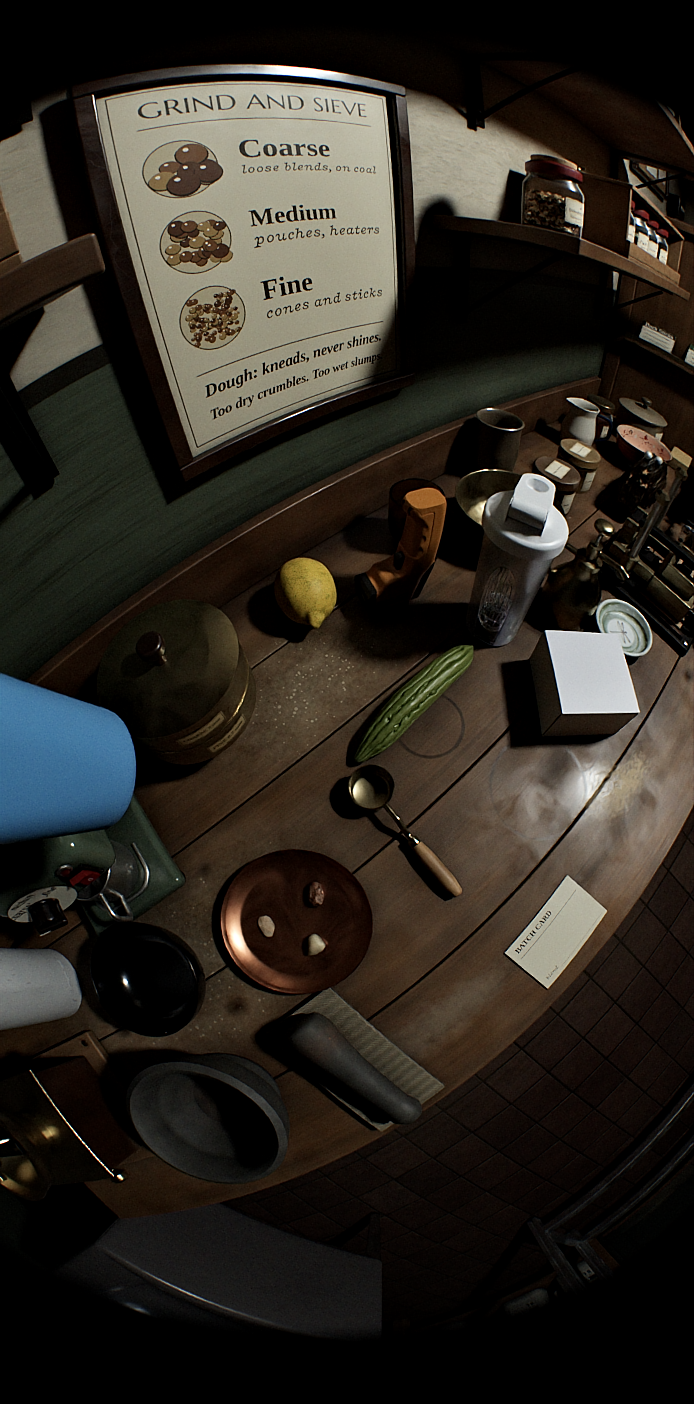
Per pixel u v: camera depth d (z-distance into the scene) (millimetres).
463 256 353
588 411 636
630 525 482
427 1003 323
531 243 250
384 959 351
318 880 393
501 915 359
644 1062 697
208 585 529
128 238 173
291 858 399
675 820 374
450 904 372
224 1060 254
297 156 162
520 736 451
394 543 608
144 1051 300
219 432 395
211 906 387
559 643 431
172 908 386
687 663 471
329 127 134
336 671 510
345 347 399
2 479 274
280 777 452
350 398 455
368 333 399
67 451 305
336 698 493
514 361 601
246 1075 238
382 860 401
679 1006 775
